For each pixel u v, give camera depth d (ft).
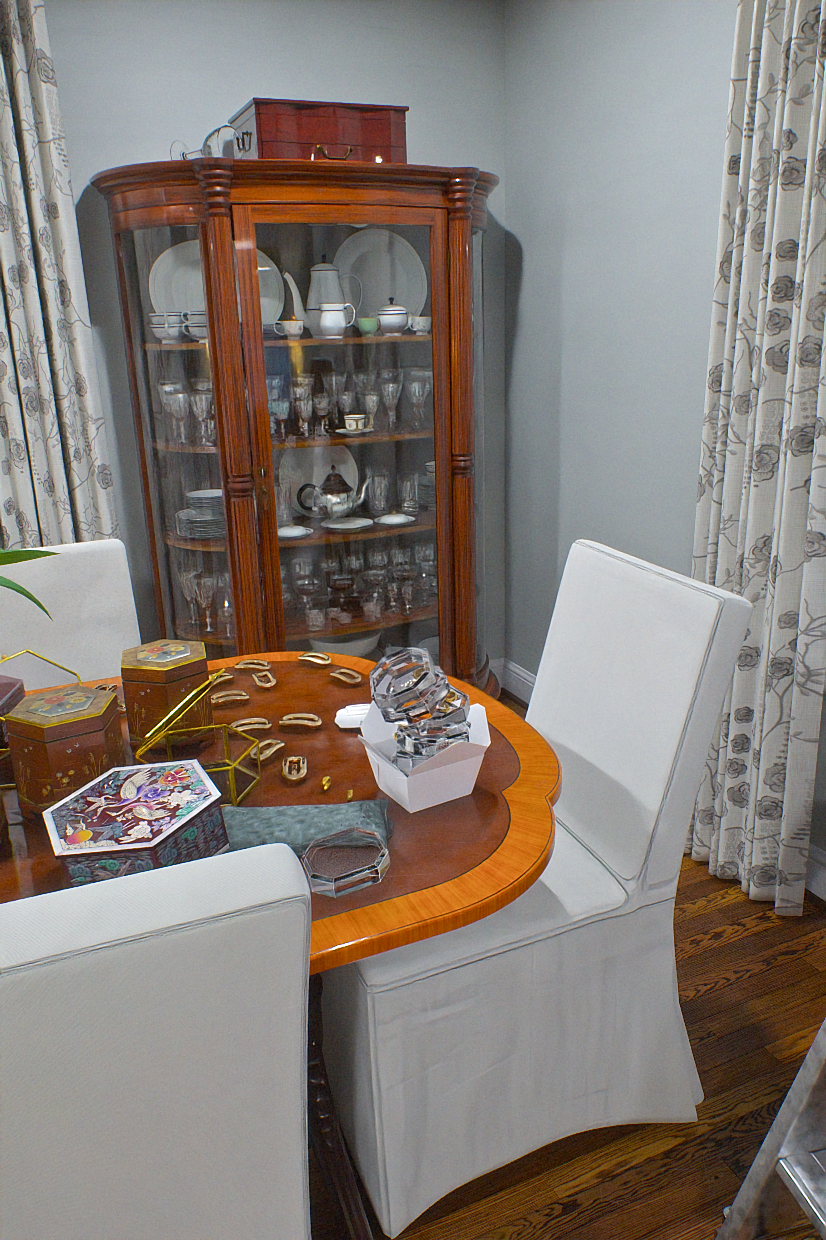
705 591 4.979
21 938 2.348
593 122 8.883
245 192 8.050
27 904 2.431
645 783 5.181
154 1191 2.925
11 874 3.899
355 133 8.450
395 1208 4.911
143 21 8.600
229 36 8.923
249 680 5.928
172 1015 2.559
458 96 9.972
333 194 8.255
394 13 9.484
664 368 8.499
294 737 5.101
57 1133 2.615
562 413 10.090
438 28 9.701
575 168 9.240
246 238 8.157
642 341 8.718
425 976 4.692
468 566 9.848
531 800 4.370
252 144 8.293
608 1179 5.310
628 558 5.643
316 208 8.233
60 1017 2.401
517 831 4.112
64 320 8.664
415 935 3.507
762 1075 5.997
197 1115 2.830
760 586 7.228
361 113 8.430
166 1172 2.904
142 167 7.911
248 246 8.178
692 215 7.891
